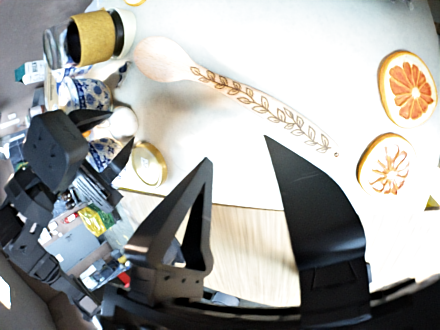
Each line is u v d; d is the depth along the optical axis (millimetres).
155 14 172
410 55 63
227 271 528
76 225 3629
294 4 105
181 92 204
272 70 145
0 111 681
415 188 100
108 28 158
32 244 102
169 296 63
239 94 157
